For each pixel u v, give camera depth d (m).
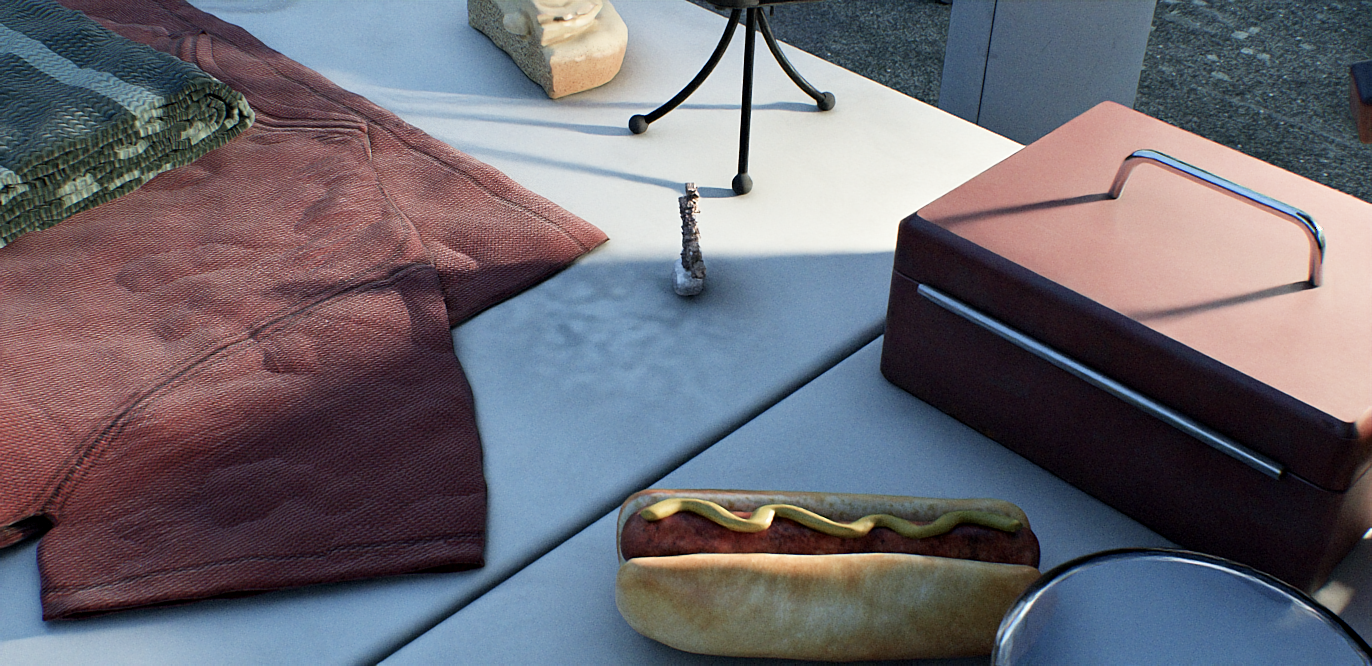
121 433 0.610
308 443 0.623
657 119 0.847
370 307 0.694
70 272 0.705
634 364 0.682
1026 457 0.635
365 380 0.656
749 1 0.728
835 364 0.696
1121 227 0.628
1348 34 2.749
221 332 0.675
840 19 2.734
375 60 0.916
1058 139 0.687
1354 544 0.593
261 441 0.621
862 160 0.836
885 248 0.765
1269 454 0.549
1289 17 2.800
